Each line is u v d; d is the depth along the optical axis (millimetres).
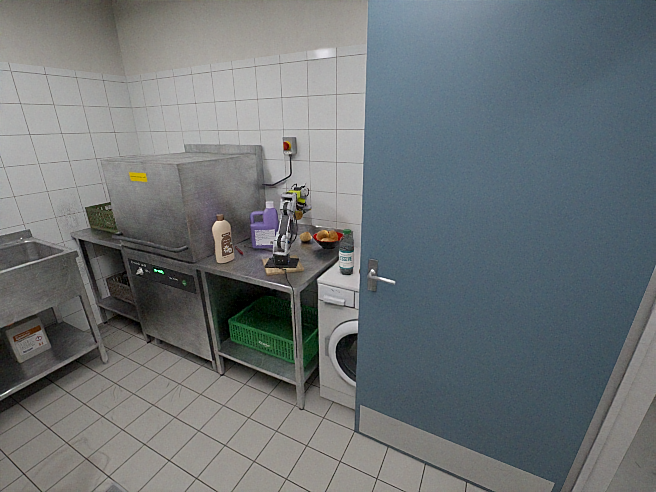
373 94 1130
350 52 1781
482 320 1206
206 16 2115
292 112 2064
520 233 1048
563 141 914
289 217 1794
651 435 1707
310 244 2167
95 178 2566
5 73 1974
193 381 2137
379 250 1322
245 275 1714
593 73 834
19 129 2086
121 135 2695
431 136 1084
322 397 2007
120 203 2017
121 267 2880
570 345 1082
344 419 1852
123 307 2619
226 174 1997
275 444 1704
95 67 2431
